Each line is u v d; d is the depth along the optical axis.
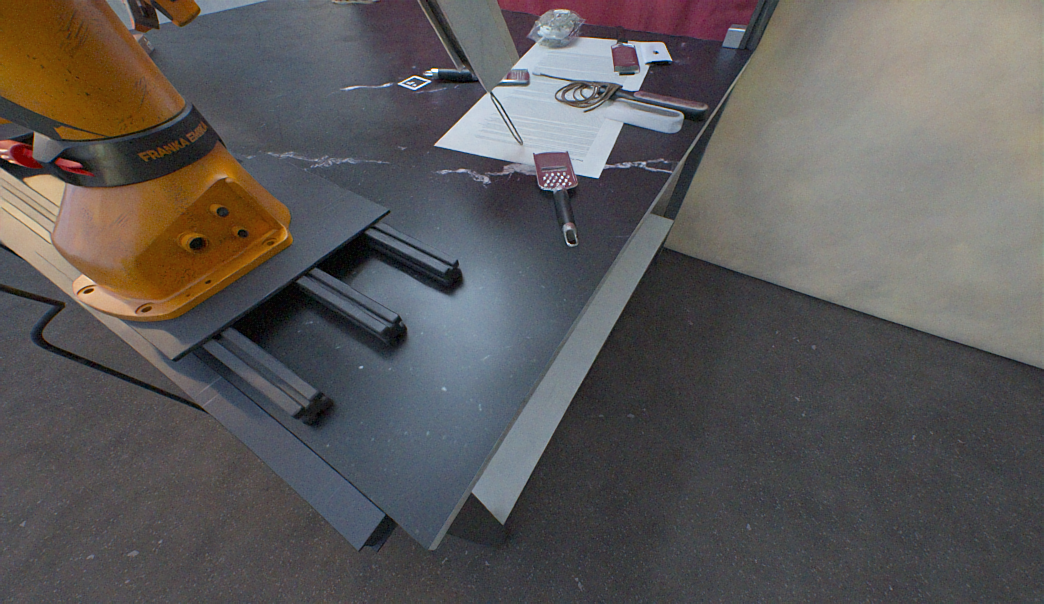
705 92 0.771
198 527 0.957
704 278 1.439
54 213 0.502
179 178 0.366
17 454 1.093
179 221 0.371
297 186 0.530
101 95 0.313
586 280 0.451
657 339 1.265
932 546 0.902
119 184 0.344
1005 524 0.931
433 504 0.299
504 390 0.360
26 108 0.306
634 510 0.942
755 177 1.173
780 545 0.898
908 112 0.913
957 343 1.234
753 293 1.385
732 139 1.131
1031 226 0.956
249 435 0.344
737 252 1.389
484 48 0.472
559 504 0.953
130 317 0.378
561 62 0.905
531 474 0.797
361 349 0.395
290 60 0.931
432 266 0.432
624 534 0.911
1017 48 0.787
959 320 1.180
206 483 1.019
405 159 0.643
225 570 0.899
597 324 1.022
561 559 0.883
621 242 0.494
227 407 0.362
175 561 0.917
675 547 0.895
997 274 1.054
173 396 0.495
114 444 1.097
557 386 0.904
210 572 0.899
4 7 0.267
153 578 0.900
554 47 0.969
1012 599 0.849
